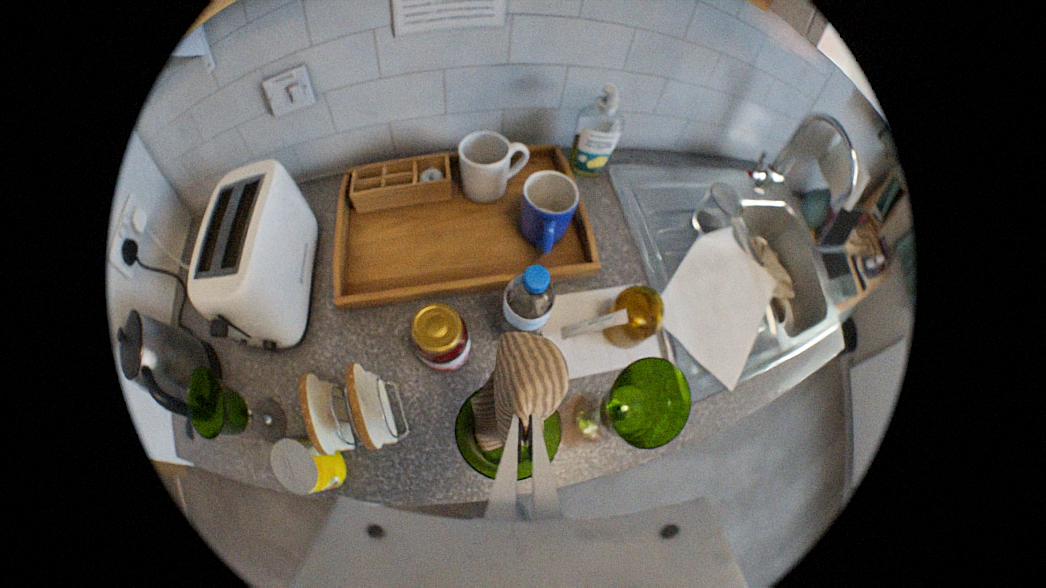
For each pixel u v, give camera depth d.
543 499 0.125
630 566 0.065
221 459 0.355
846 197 0.394
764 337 0.541
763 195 0.698
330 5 0.300
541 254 0.561
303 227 0.476
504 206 0.595
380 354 0.484
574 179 0.587
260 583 0.670
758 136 0.672
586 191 0.635
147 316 0.256
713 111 0.603
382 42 0.395
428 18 0.374
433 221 0.573
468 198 0.597
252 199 0.399
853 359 1.266
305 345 0.475
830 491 1.016
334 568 0.058
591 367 0.500
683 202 0.655
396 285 0.521
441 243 0.557
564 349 0.509
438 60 0.454
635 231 0.602
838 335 0.549
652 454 0.445
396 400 0.458
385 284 0.521
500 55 0.466
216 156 0.450
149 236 0.365
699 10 0.365
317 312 0.500
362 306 0.502
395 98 0.503
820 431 1.245
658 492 1.171
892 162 0.694
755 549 0.944
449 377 0.480
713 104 0.583
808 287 0.661
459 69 0.478
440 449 0.435
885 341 0.974
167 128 0.308
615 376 0.496
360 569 0.061
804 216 0.860
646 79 0.530
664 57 0.479
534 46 0.456
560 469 0.433
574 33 0.436
